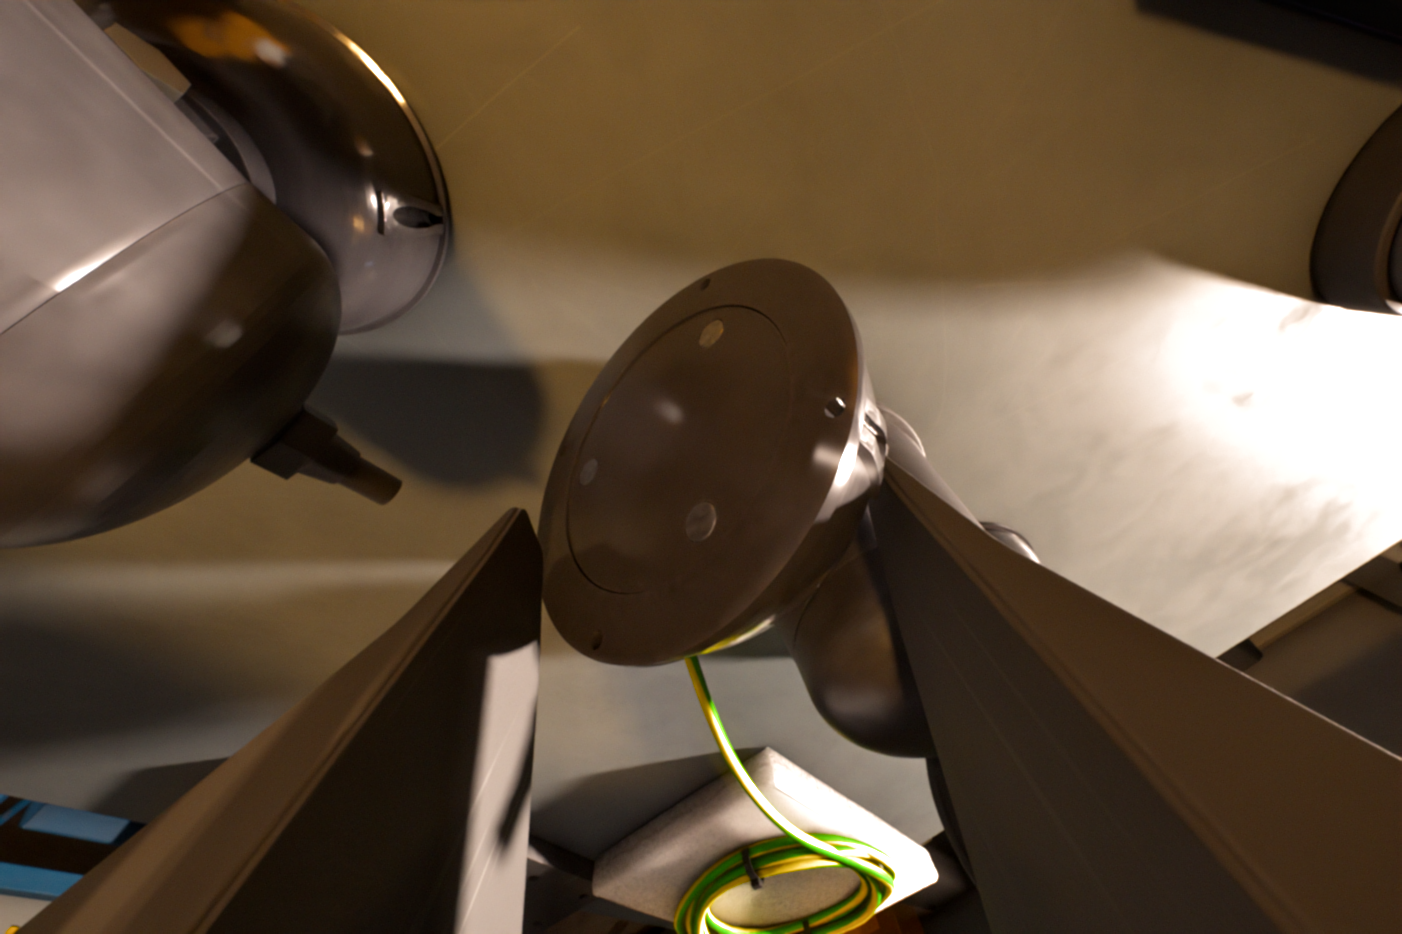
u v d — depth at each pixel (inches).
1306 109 5.59
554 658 7.97
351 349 5.37
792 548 2.12
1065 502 7.93
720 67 4.66
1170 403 7.28
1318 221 6.25
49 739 7.31
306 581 6.66
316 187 3.76
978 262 5.89
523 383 5.81
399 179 4.20
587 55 4.49
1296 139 5.73
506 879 2.61
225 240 2.15
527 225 5.05
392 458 6.01
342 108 3.78
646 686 8.59
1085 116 5.30
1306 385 7.49
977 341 6.37
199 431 2.13
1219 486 8.25
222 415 2.18
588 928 78.59
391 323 5.31
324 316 2.62
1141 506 8.21
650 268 5.41
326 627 7.06
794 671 8.96
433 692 2.24
